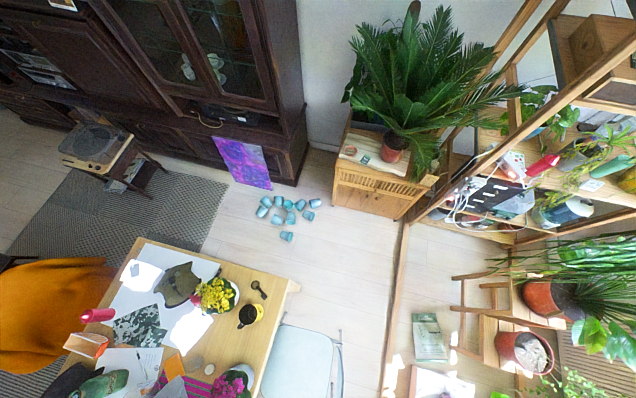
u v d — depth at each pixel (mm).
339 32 1297
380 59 1089
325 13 1229
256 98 1393
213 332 1059
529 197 1575
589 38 746
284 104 1402
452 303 1788
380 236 1998
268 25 978
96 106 1822
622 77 646
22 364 1185
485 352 1320
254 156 1767
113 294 1125
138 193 2006
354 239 1989
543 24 904
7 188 2204
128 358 1021
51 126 2407
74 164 1648
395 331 1677
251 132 1712
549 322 1173
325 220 2058
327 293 1822
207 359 1018
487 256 1926
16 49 1658
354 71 1394
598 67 631
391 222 2047
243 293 1123
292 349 1278
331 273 1881
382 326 1729
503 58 1203
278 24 1072
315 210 2096
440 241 1978
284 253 1946
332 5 1187
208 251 1957
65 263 1335
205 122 1752
